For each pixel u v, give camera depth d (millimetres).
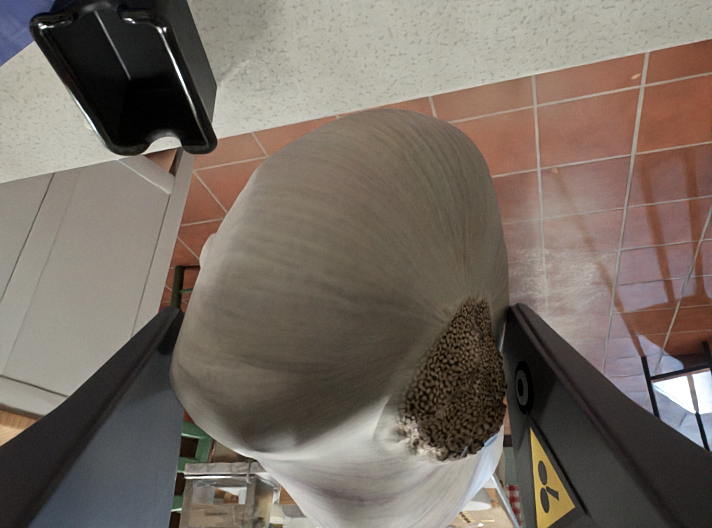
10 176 414
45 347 1134
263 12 289
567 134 1579
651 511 54
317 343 62
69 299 1203
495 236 84
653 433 62
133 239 1377
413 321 69
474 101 1497
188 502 1496
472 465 86
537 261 2135
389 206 67
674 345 2692
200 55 299
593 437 65
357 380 69
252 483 1465
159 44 304
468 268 76
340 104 339
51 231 1208
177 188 1531
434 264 72
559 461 74
